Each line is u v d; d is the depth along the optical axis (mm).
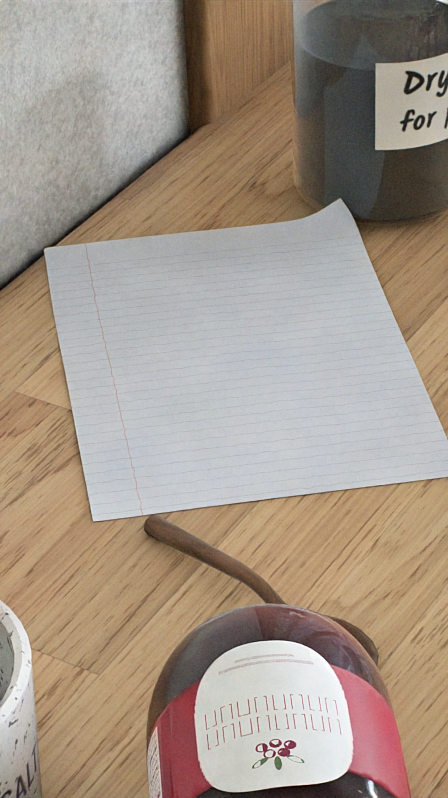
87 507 830
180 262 965
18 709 635
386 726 642
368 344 908
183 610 781
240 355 904
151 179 1026
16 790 651
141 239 982
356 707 634
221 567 779
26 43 922
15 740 639
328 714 625
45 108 952
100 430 867
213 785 608
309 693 629
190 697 641
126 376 896
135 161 1037
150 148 1045
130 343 915
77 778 717
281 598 764
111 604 785
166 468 846
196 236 982
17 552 811
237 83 1077
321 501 827
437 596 781
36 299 947
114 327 926
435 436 856
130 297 944
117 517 824
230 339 914
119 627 775
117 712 741
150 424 869
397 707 737
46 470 850
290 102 1082
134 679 754
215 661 645
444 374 890
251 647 644
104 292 948
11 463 854
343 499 828
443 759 717
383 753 628
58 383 896
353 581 790
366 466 842
